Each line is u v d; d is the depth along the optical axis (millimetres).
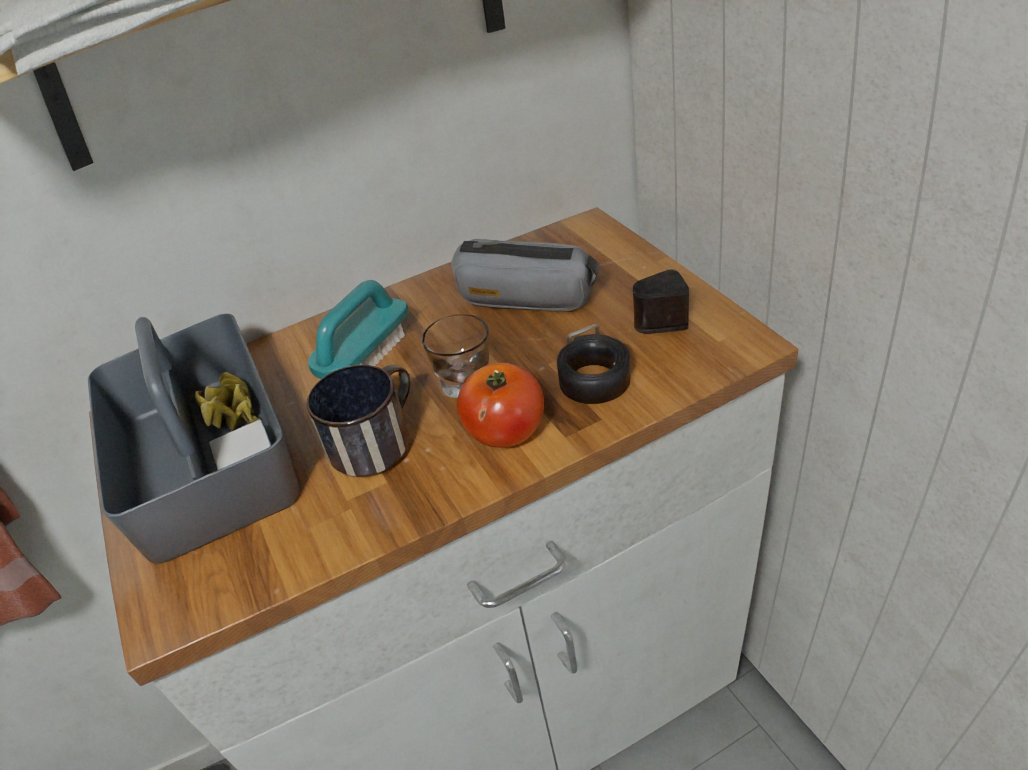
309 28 827
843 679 1195
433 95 950
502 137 1032
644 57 1022
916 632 976
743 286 1046
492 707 993
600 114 1087
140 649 654
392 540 730
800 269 925
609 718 1199
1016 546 759
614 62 1050
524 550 835
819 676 1264
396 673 846
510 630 909
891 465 909
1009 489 744
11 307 813
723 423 893
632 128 1128
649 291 891
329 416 814
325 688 799
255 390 912
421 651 845
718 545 1050
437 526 738
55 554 1015
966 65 599
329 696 810
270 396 913
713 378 853
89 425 946
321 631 746
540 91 1020
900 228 753
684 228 1117
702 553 1039
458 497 763
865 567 1034
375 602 762
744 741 1379
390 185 990
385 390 811
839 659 1185
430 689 897
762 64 830
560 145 1084
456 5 897
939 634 931
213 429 874
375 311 950
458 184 1039
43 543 996
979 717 905
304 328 1013
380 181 980
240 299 969
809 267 908
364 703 849
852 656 1146
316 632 743
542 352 920
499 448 808
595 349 876
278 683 757
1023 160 588
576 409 840
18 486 932
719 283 1095
